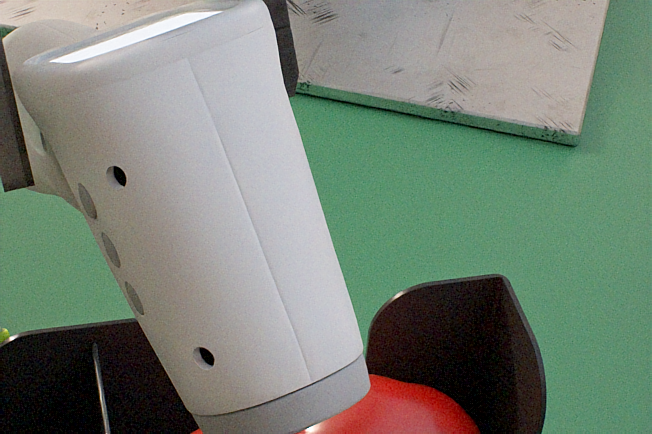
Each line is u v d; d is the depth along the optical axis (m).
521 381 0.476
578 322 0.626
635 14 0.819
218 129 0.267
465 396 0.518
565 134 0.716
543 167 0.707
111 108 0.265
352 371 0.279
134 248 0.274
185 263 0.269
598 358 0.610
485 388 0.511
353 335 0.281
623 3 0.827
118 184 0.272
